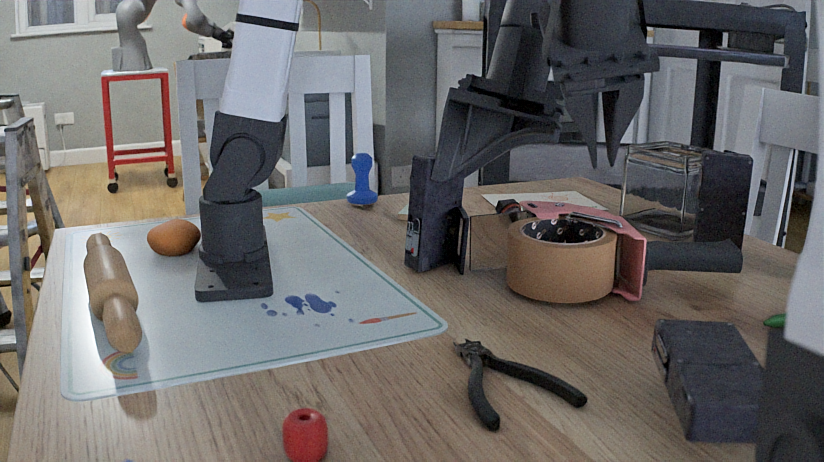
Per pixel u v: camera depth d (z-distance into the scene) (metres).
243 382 0.460
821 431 0.165
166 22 4.999
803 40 1.254
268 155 0.623
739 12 1.258
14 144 1.516
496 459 0.380
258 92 0.610
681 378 0.360
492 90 0.612
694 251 0.601
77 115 4.905
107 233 0.775
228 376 0.467
